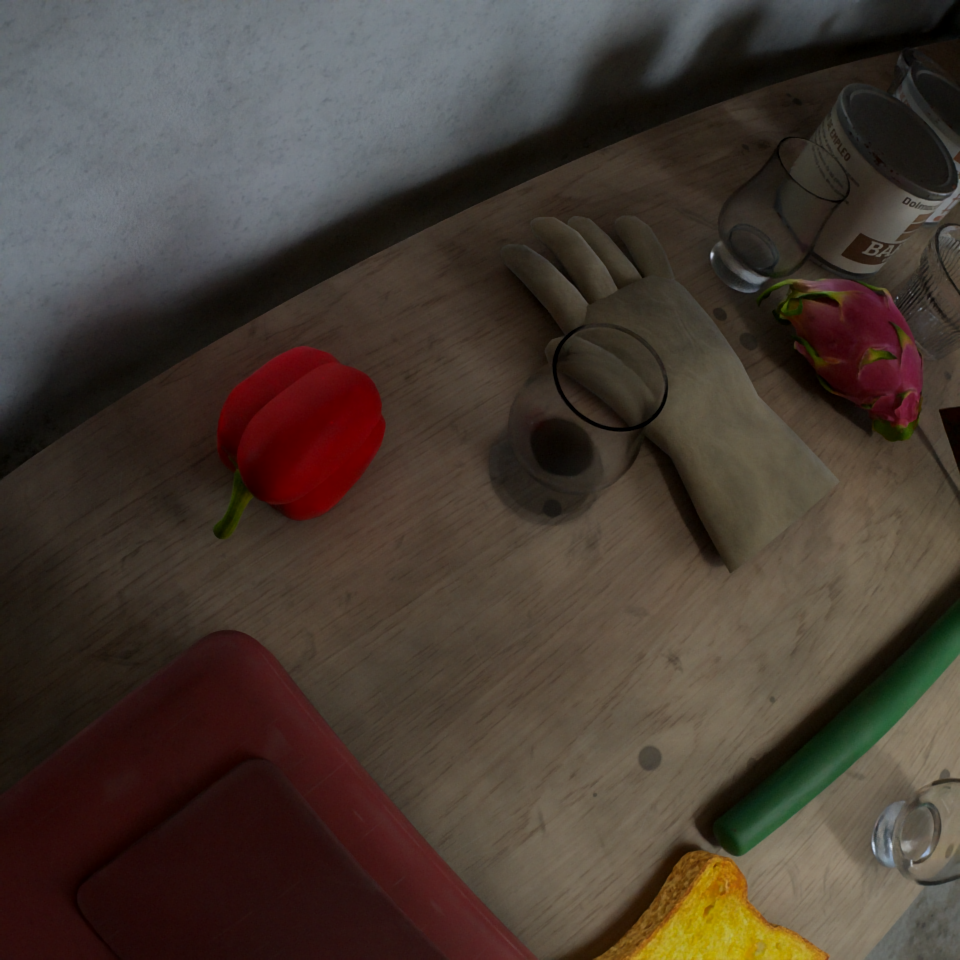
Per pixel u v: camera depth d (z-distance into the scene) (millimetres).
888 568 469
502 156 576
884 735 428
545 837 378
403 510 425
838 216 501
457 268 485
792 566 456
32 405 441
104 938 173
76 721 354
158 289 443
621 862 379
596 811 387
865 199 473
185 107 331
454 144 520
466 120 503
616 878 376
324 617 398
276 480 347
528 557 428
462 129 510
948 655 422
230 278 487
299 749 207
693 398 451
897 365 441
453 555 421
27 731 345
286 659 387
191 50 300
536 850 375
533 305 485
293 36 336
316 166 446
